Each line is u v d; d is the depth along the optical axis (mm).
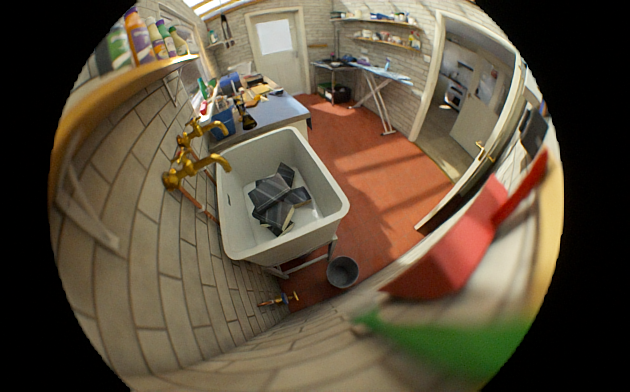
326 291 1117
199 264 357
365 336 141
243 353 213
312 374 91
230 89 1215
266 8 1267
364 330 163
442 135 2106
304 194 853
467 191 1290
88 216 63
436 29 551
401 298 207
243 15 1254
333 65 2004
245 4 1044
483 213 109
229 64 1966
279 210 694
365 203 1512
